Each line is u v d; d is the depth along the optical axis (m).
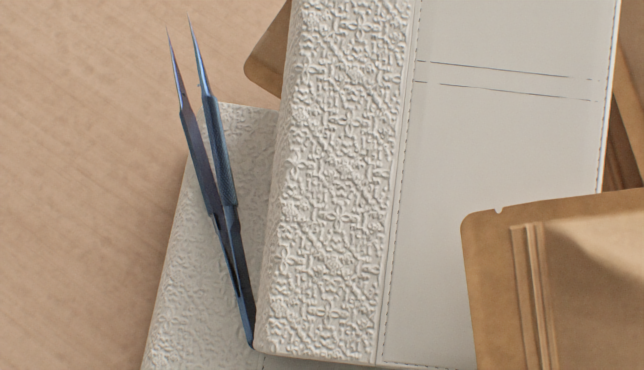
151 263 0.583
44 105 0.612
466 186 0.509
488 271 0.490
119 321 0.572
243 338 0.539
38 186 0.596
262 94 0.618
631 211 0.494
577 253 0.487
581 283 0.491
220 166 0.556
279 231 0.510
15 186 0.596
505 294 0.492
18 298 0.575
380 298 0.508
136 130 0.608
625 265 0.486
